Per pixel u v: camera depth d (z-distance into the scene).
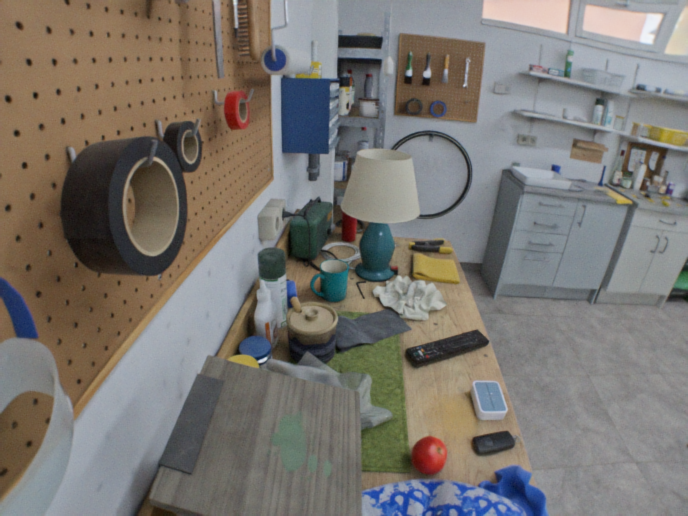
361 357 0.799
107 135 0.310
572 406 1.674
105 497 0.338
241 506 0.276
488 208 2.714
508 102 2.321
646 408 1.594
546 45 2.086
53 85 0.230
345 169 2.025
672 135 2.147
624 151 2.268
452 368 0.775
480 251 2.893
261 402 0.384
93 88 0.277
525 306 2.525
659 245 2.190
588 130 2.315
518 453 0.571
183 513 0.261
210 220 0.583
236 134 0.661
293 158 1.305
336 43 1.507
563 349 2.090
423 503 0.477
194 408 0.348
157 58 0.370
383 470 0.553
